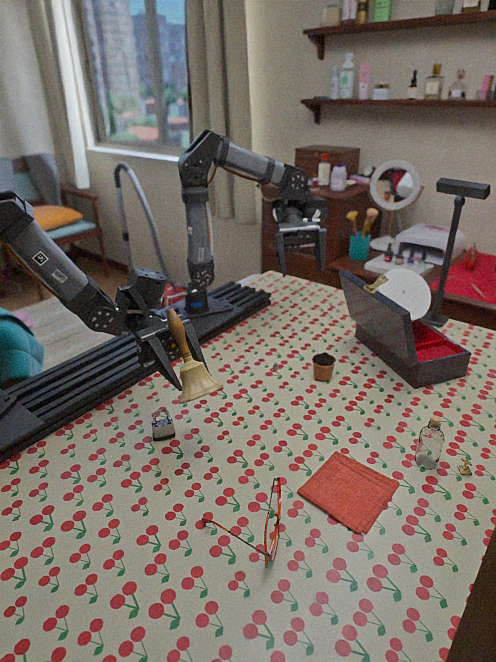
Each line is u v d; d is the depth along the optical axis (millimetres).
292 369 1064
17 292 3464
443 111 1761
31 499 743
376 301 955
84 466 805
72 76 3029
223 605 587
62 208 3387
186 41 2212
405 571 623
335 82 1931
